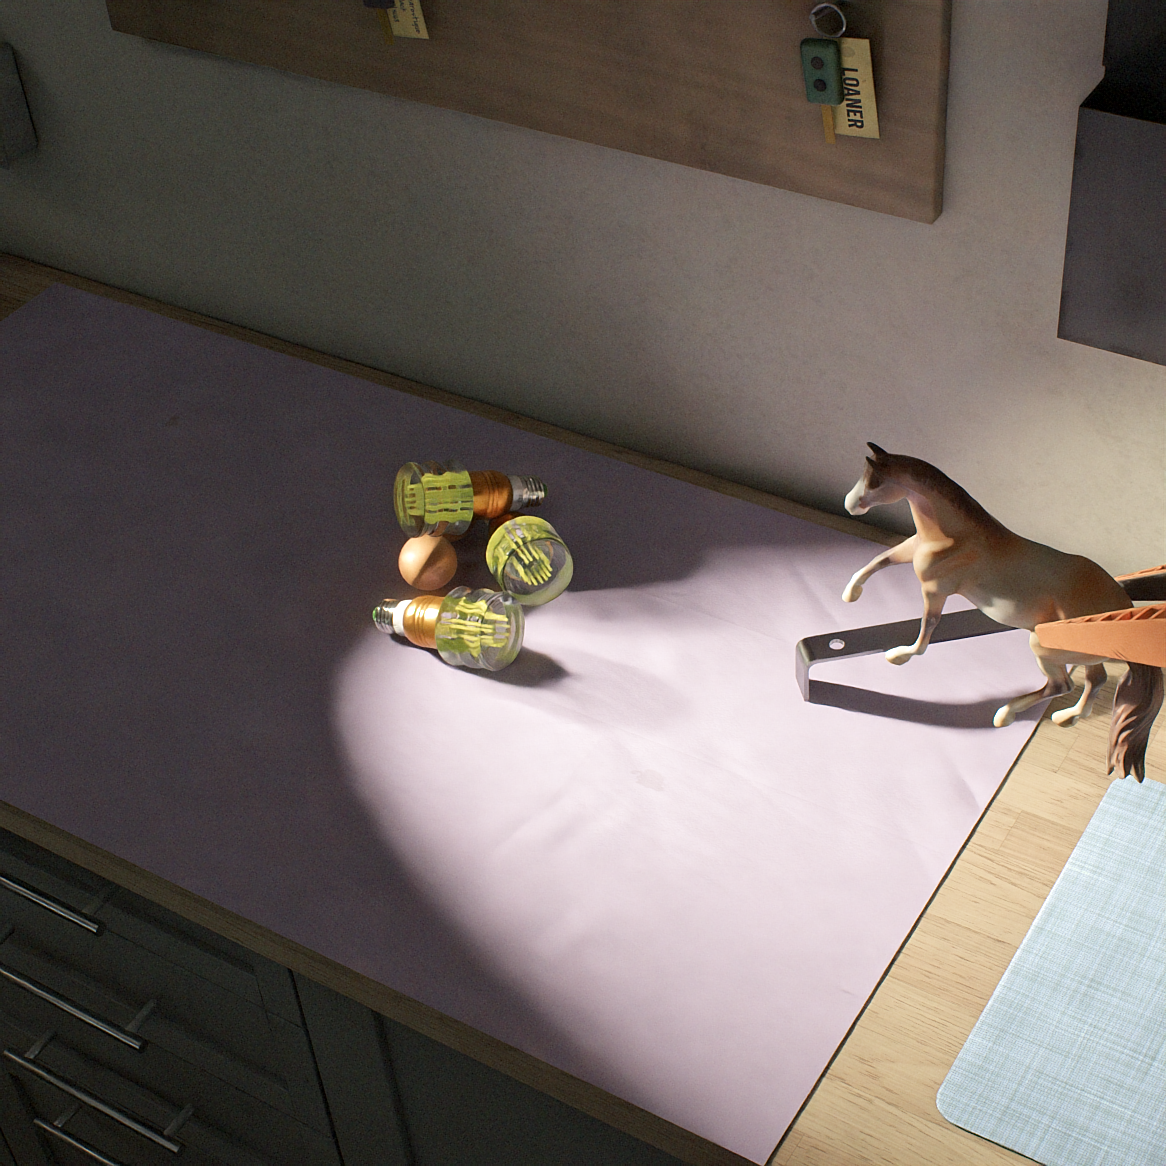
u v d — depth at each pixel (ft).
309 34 5.132
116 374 5.937
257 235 5.813
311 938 4.260
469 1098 4.635
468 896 4.318
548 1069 4.005
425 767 4.620
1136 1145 3.740
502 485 5.041
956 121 4.332
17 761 4.727
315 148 5.463
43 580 5.231
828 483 5.185
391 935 4.251
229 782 4.627
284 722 4.765
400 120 5.227
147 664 4.955
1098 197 3.854
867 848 4.343
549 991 4.111
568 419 5.571
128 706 4.845
